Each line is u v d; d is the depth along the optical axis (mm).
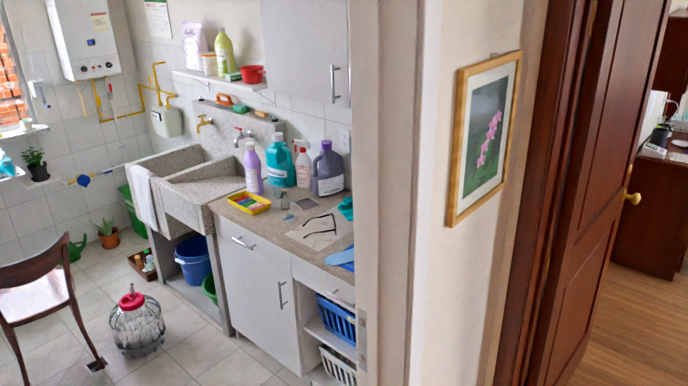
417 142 911
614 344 2602
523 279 1474
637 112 1869
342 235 2031
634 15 1435
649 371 2421
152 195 2688
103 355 2614
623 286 3063
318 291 1959
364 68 930
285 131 2625
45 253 2131
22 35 3011
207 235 2404
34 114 3201
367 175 1006
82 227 3636
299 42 1906
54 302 2332
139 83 3684
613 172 1821
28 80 3104
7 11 2916
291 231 2071
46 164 3212
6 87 5029
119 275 3303
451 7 893
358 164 1030
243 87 2450
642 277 3143
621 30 1366
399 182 968
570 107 1294
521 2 1125
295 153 2650
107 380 2452
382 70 902
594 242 1883
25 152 3151
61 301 2337
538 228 1397
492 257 1443
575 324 2097
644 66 1742
